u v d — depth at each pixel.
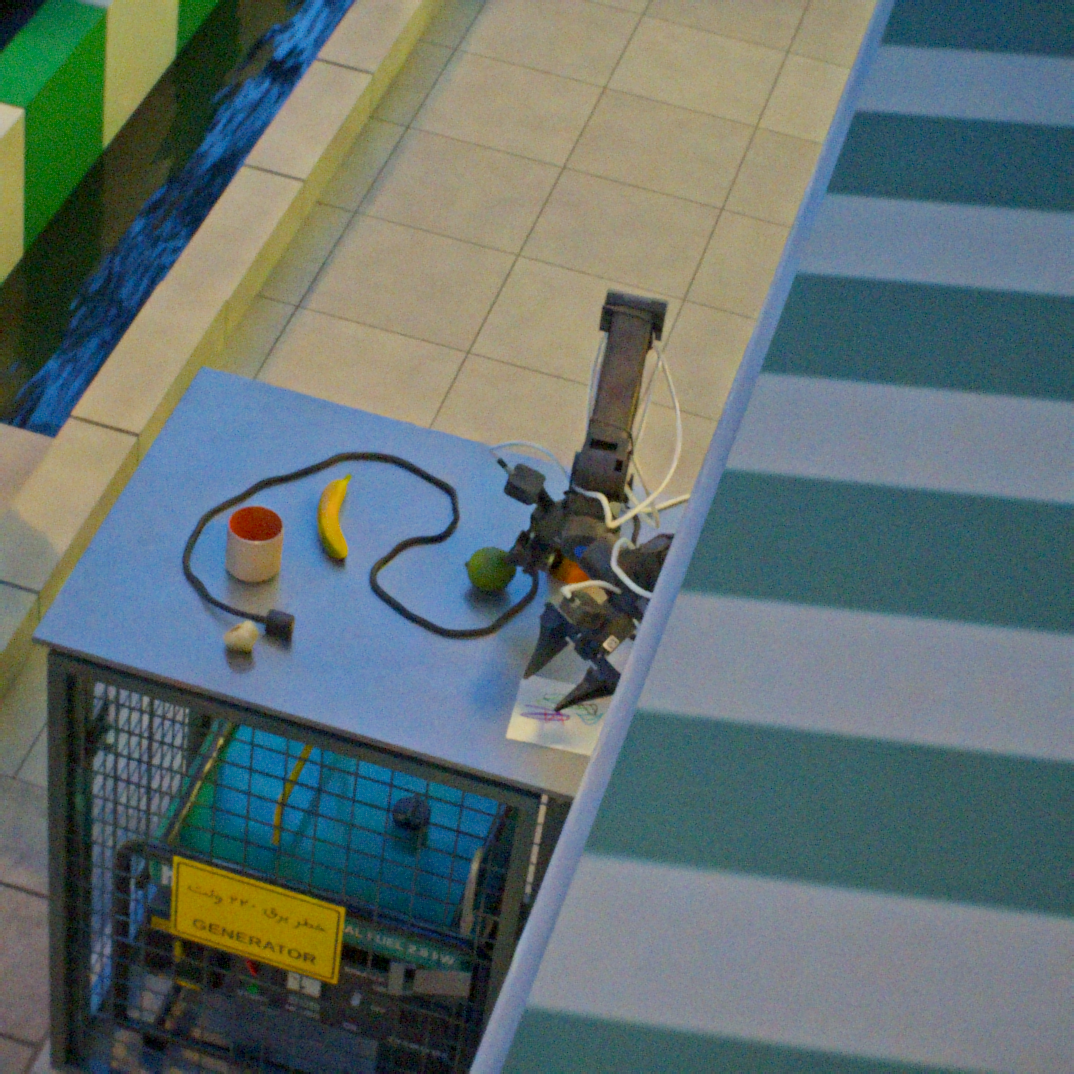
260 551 3.766
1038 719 1.545
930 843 1.476
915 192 2.000
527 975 1.431
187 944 4.250
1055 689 1.564
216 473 3.976
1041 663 1.583
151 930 4.253
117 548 3.830
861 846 1.479
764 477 1.744
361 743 3.649
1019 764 1.518
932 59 2.156
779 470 1.749
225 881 3.888
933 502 1.710
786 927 1.436
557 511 3.720
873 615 1.629
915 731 1.547
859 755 1.535
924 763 1.525
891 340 1.853
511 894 3.743
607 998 1.408
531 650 3.782
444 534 3.926
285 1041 4.433
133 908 4.500
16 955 4.618
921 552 1.672
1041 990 1.386
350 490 3.985
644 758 1.548
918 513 1.702
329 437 4.068
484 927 4.110
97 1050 4.369
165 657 3.682
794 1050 1.369
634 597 3.526
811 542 1.688
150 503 3.909
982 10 2.215
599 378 3.878
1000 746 1.531
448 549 3.916
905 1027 1.374
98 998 4.398
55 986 4.167
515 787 3.625
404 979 4.137
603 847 1.495
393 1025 4.015
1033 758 1.521
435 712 3.669
